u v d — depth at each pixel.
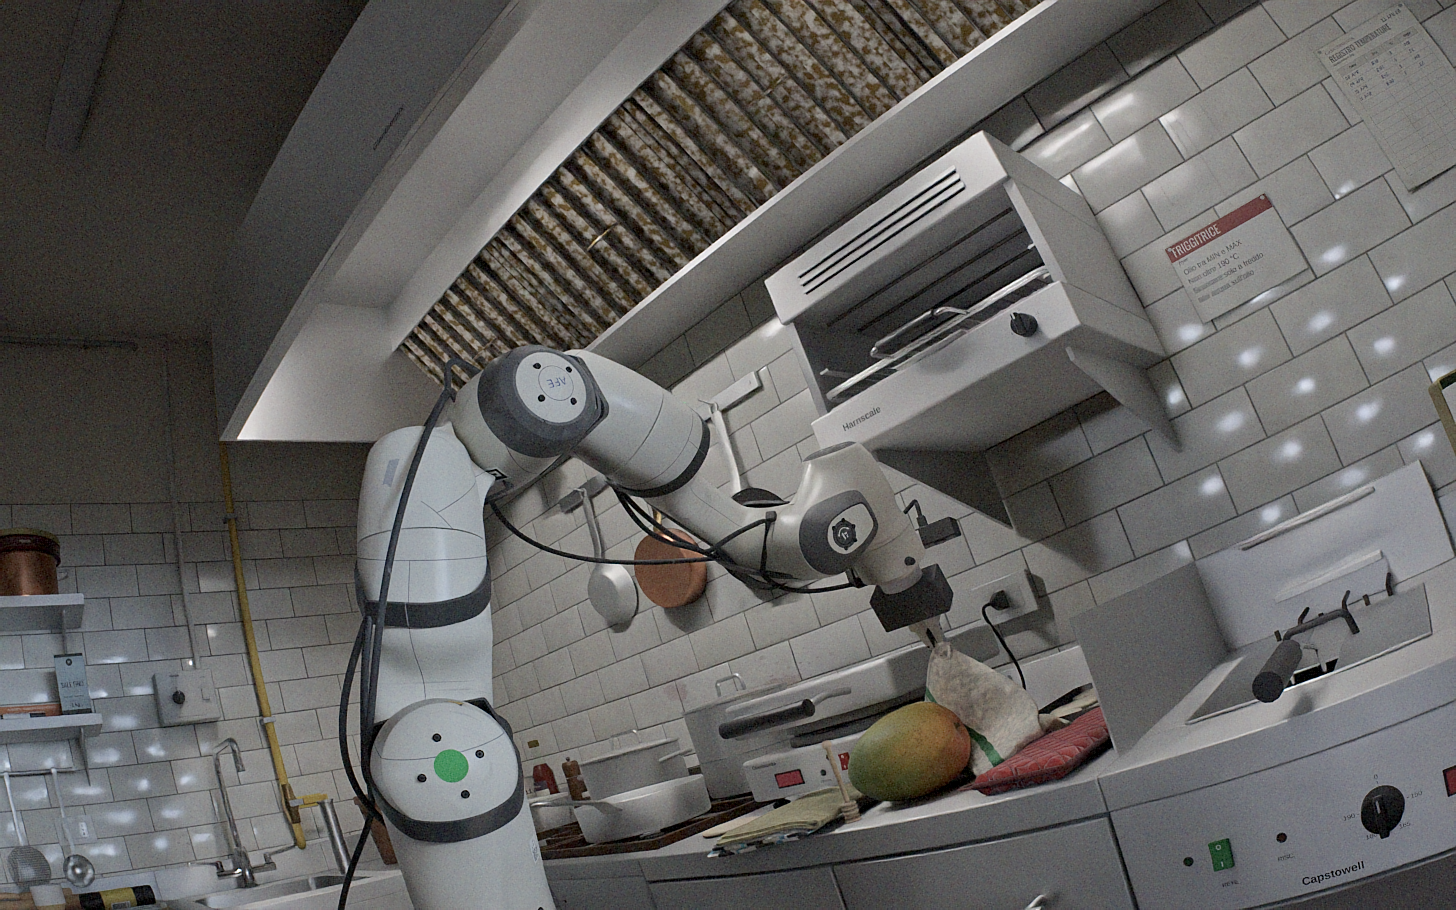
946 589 1.081
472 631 0.660
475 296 2.134
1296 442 1.233
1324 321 1.197
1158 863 0.702
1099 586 1.462
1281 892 0.617
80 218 1.789
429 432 0.696
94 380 2.212
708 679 2.090
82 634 1.909
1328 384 1.195
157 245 2.040
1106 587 1.453
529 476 0.781
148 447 2.283
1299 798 0.619
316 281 1.433
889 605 1.081
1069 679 1.460
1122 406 1.440
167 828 1.848
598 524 2.367
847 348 1.502
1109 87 1.431
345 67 1.387
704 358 2.105
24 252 1.778
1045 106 1.520
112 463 2.172
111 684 1.915
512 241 1.996
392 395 2.255
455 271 2.084
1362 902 0.562
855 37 1.506
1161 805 0.707
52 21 1.216
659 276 1.935
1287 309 1.239
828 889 0.959
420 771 0.522
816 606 1.877
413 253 2.151
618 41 1.677
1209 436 1.335
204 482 2.386
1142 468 1.414
